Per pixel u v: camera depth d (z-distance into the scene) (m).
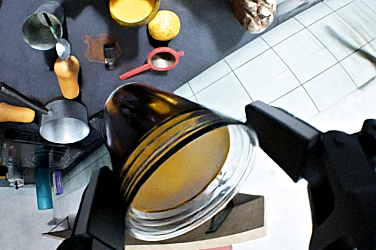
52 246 1.049
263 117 0.055
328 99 0.256
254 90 0.388
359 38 0.176
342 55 0.222
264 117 0.054
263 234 0.167
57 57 0.291
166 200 0.086
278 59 0.347
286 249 0.270
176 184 0.082
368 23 0.142
